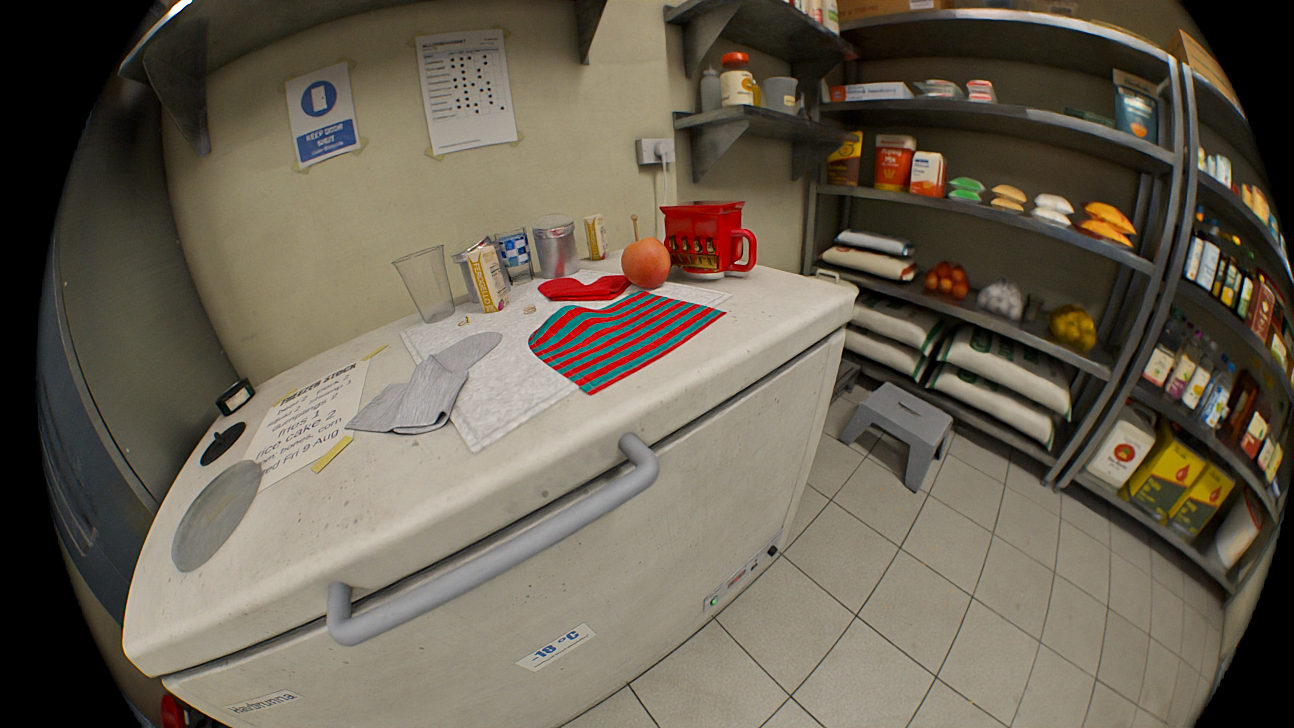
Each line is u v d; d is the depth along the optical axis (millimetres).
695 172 987
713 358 308
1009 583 628
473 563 165
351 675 161
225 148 228
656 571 413
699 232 474
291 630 125
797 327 369
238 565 106
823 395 529
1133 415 526
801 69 1004
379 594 176
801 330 376
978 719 361
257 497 165
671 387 279
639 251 443
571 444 232
